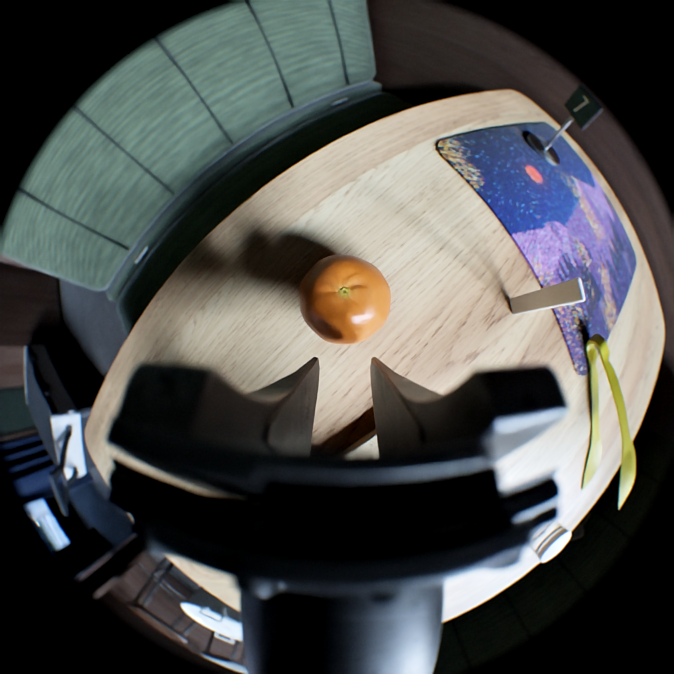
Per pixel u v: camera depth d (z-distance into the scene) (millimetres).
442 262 197
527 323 191
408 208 199
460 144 192
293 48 240
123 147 228
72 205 214
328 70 356
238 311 206
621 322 177
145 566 859
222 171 518
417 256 198
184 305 210
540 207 186
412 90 448
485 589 182
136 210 399
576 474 180
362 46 291
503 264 193
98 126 126
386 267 200
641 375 169
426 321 197
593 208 177
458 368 195
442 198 197
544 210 185
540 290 143
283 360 203
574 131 166
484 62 182
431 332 197
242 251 207
